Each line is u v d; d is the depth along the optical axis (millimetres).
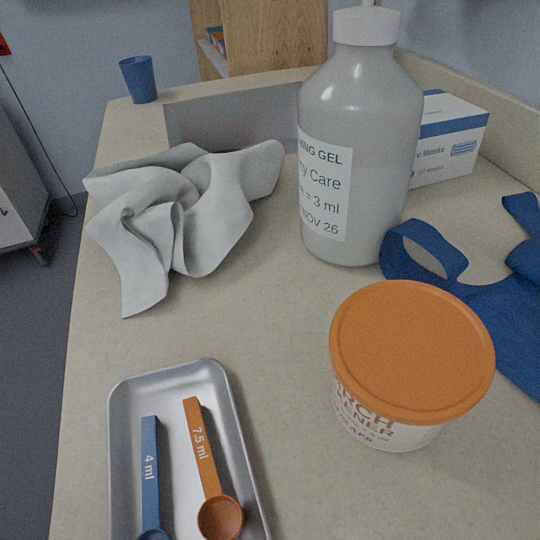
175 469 245
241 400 286
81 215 2087
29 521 959
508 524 208
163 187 368
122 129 703
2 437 1140
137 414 277
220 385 288
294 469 244
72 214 2103
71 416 279
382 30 246
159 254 378
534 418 254
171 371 293
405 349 223
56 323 1500
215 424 269
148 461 237
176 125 832
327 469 243
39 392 1262
